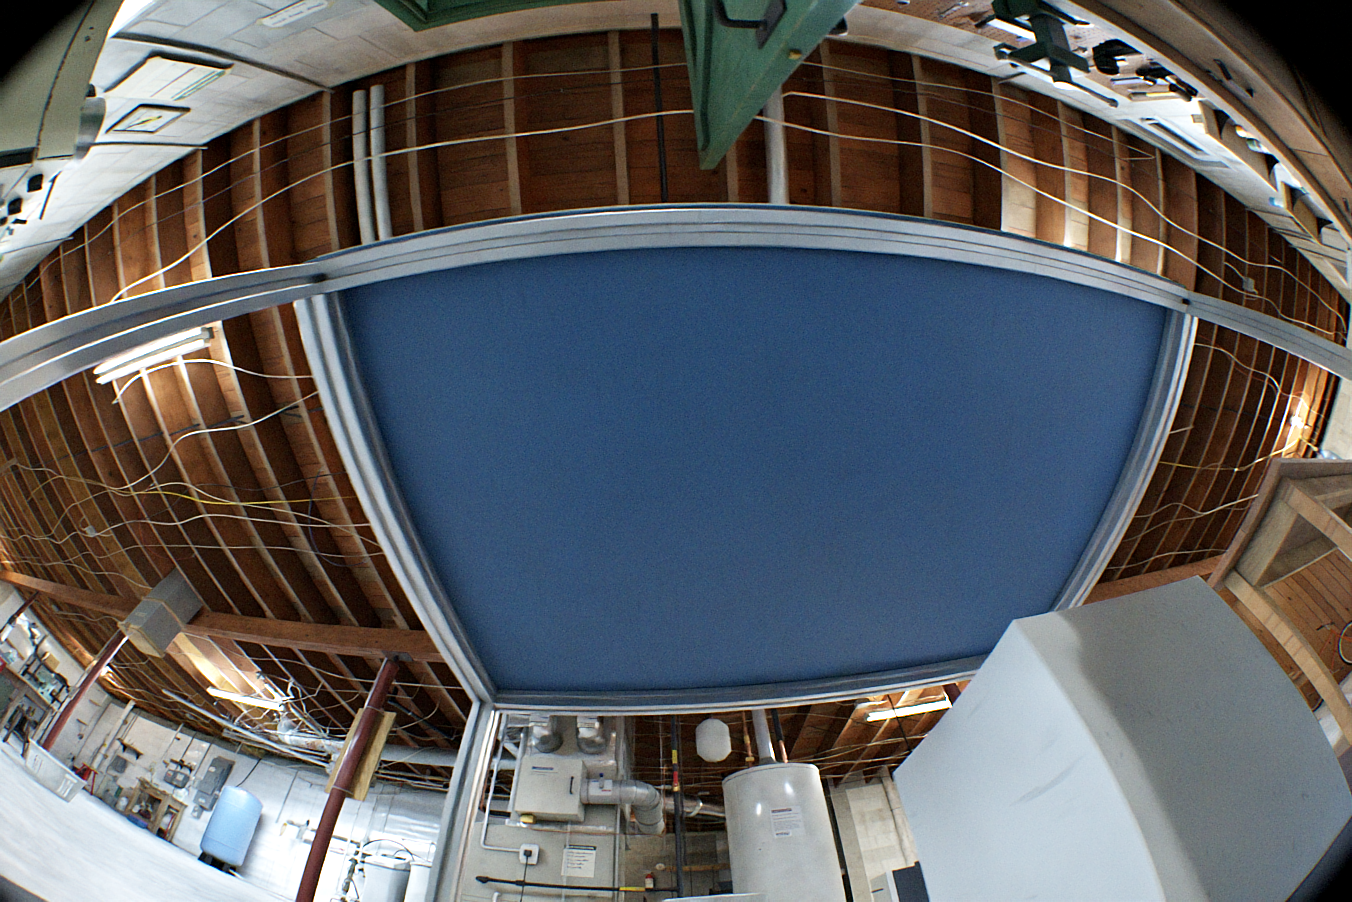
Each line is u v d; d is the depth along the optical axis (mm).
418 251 389
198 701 4353
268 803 4254
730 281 450
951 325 468
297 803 4377
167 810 3489
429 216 1668
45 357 124
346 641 2884
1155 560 3028
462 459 564
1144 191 1375
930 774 304
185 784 4055
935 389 514
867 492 597
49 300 1424
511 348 487
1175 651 182
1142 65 432
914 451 562
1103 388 500
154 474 2279
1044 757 183
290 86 981
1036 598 739
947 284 440
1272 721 101
